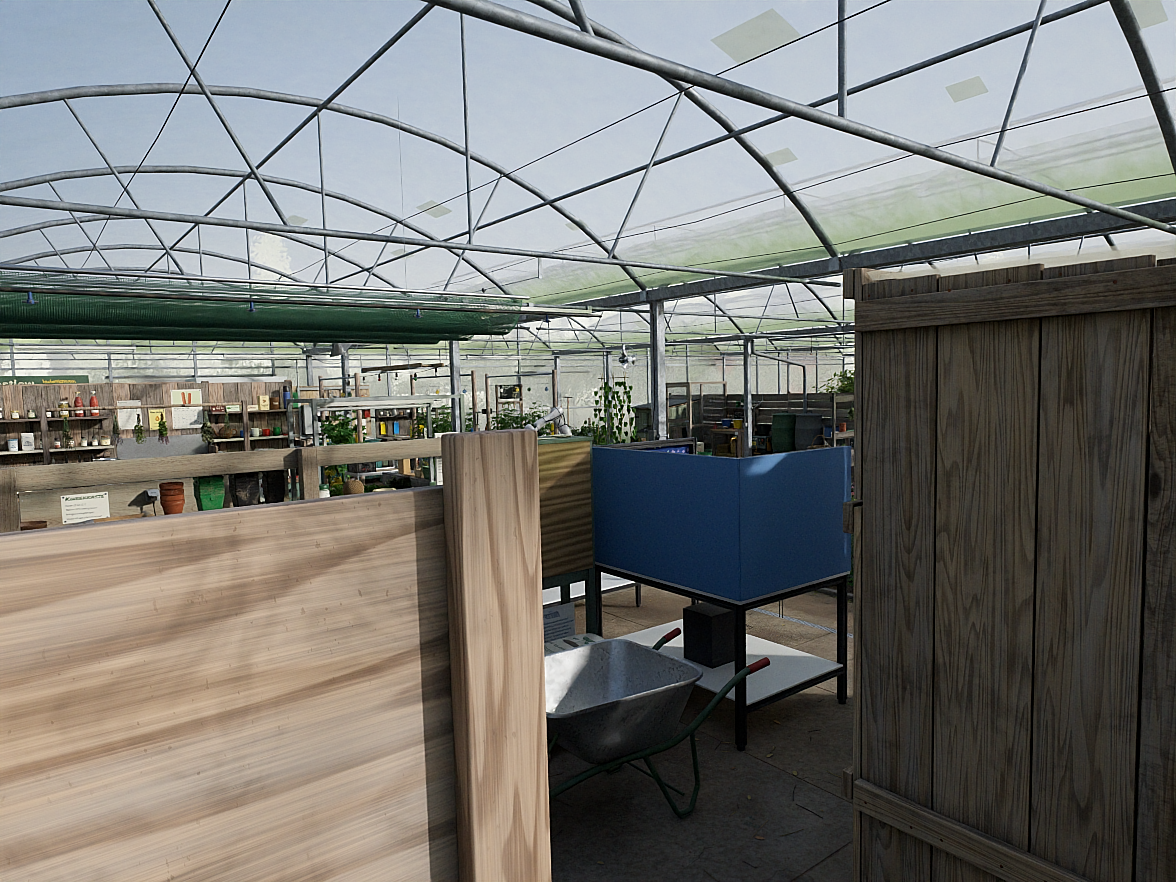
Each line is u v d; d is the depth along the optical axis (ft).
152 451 26.226
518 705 1.891
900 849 5.900
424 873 1.852
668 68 5.212
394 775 1.792
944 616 5.485
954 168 20.336
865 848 6.152
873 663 5.975
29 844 1.365
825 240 17.051
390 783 1.786
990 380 5.114
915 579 5.645
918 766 5.731
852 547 22.488
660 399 23.002
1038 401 4.899
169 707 1.493
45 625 1.364
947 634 5.477
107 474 8.472
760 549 12.270
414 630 1.805
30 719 1.357
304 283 12.004
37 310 10.172
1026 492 4.982
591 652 11.605
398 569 1.773
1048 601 4.918
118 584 1.430
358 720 1.731
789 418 47.655
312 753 1.670
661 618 19.407
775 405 50.224
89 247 30.458
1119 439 4.540
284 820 1.640
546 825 1.962
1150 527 4.450
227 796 1.566
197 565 1.511
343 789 1.717
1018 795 5.158
